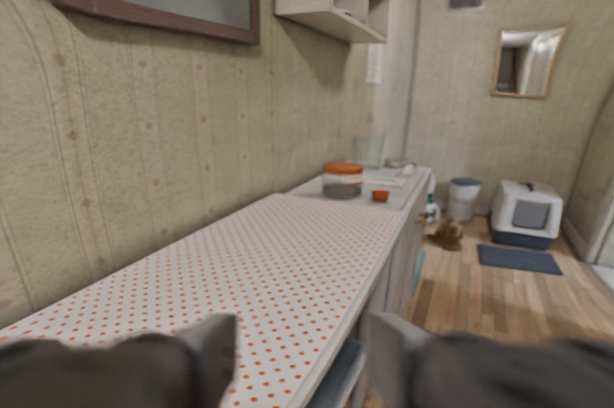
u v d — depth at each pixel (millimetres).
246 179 831
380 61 1746
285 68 905
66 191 440
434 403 52
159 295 459
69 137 431
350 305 448
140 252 577
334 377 830
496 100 2496
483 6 2307
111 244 521
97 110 460
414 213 1020
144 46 506
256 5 696
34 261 413
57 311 410
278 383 319
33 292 418
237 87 737
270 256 575
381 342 80
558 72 2269
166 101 571
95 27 429
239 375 327
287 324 408
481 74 2477
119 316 409
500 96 2475
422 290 1745
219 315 91
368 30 1029
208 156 692
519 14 2249
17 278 400
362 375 955
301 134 1065
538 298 1647
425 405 54
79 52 418
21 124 375
